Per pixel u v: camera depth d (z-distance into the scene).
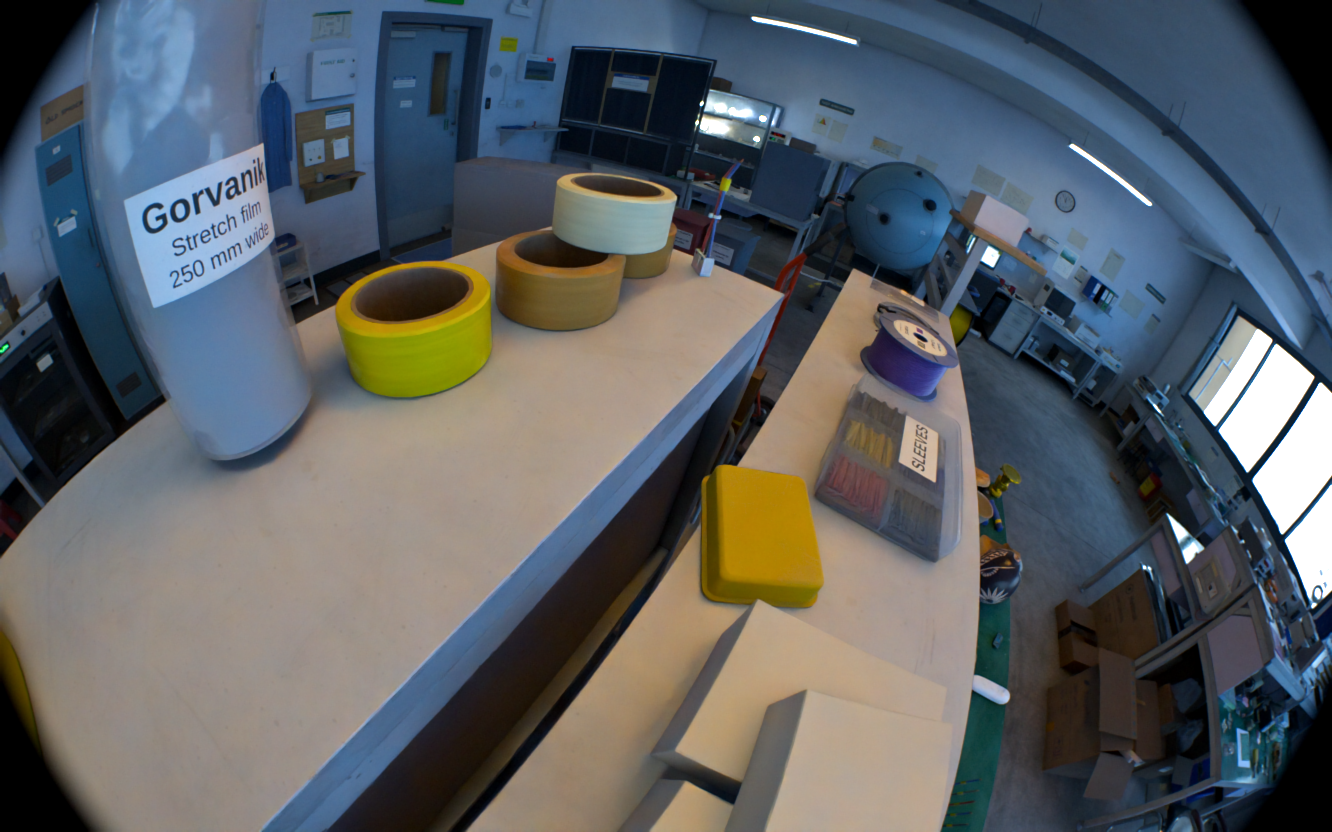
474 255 0.393
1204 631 0.693
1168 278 3.014
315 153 1.896
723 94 5.114
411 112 2.526
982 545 0.909
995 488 1.087
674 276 0.436
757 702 0.189
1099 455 3.281
